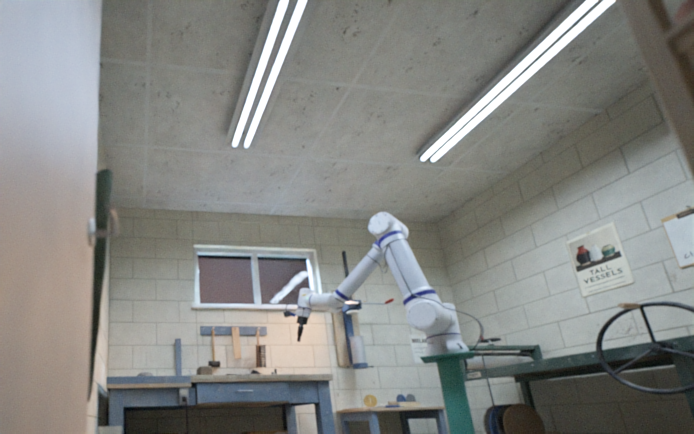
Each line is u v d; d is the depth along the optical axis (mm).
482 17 1809
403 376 3258
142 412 2889
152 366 2988
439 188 3159
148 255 3221
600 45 1963
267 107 2220
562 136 2603
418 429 3155
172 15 1764
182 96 2201
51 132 474
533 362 2163
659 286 2127
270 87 2055
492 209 3136
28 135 374
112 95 2182
